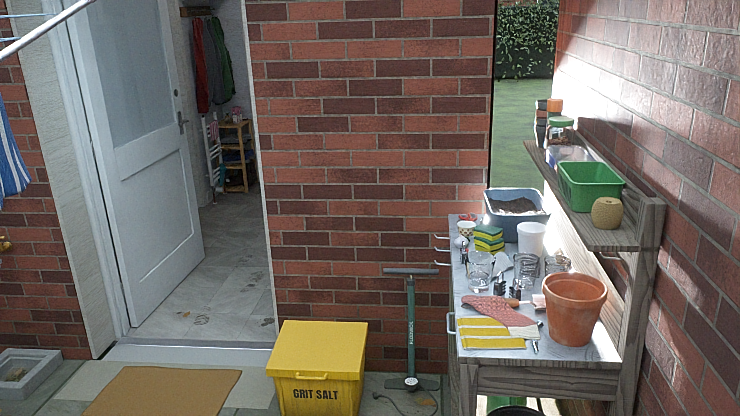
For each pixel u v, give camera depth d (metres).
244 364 2.809
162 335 3.078
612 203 1.333
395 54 2.188
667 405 1.241
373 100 2.260
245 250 4.104
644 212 1.237
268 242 2.549
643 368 1.383
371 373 2.708
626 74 1.519
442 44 2.157
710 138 1.057
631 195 1.391
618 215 1.330
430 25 2.137
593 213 1.360
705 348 1.071
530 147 2.097
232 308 3.328
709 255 1.058
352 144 2.333
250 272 3.766
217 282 3.645
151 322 3.208
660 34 1.294
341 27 2.172
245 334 3.063
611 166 1.562
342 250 2.512
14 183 0.881
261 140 2.368
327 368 2.289
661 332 1.276
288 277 2.589
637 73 1.438
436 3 2.107
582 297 1.494
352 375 2.271
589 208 1.449
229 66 5.201
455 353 2.532
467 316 1.574
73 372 2.787
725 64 1.005
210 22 4.804
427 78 2.208
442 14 2.118
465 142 2.282
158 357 2.886
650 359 1.339
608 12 1.680
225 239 4.306
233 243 4.230
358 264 2.528
